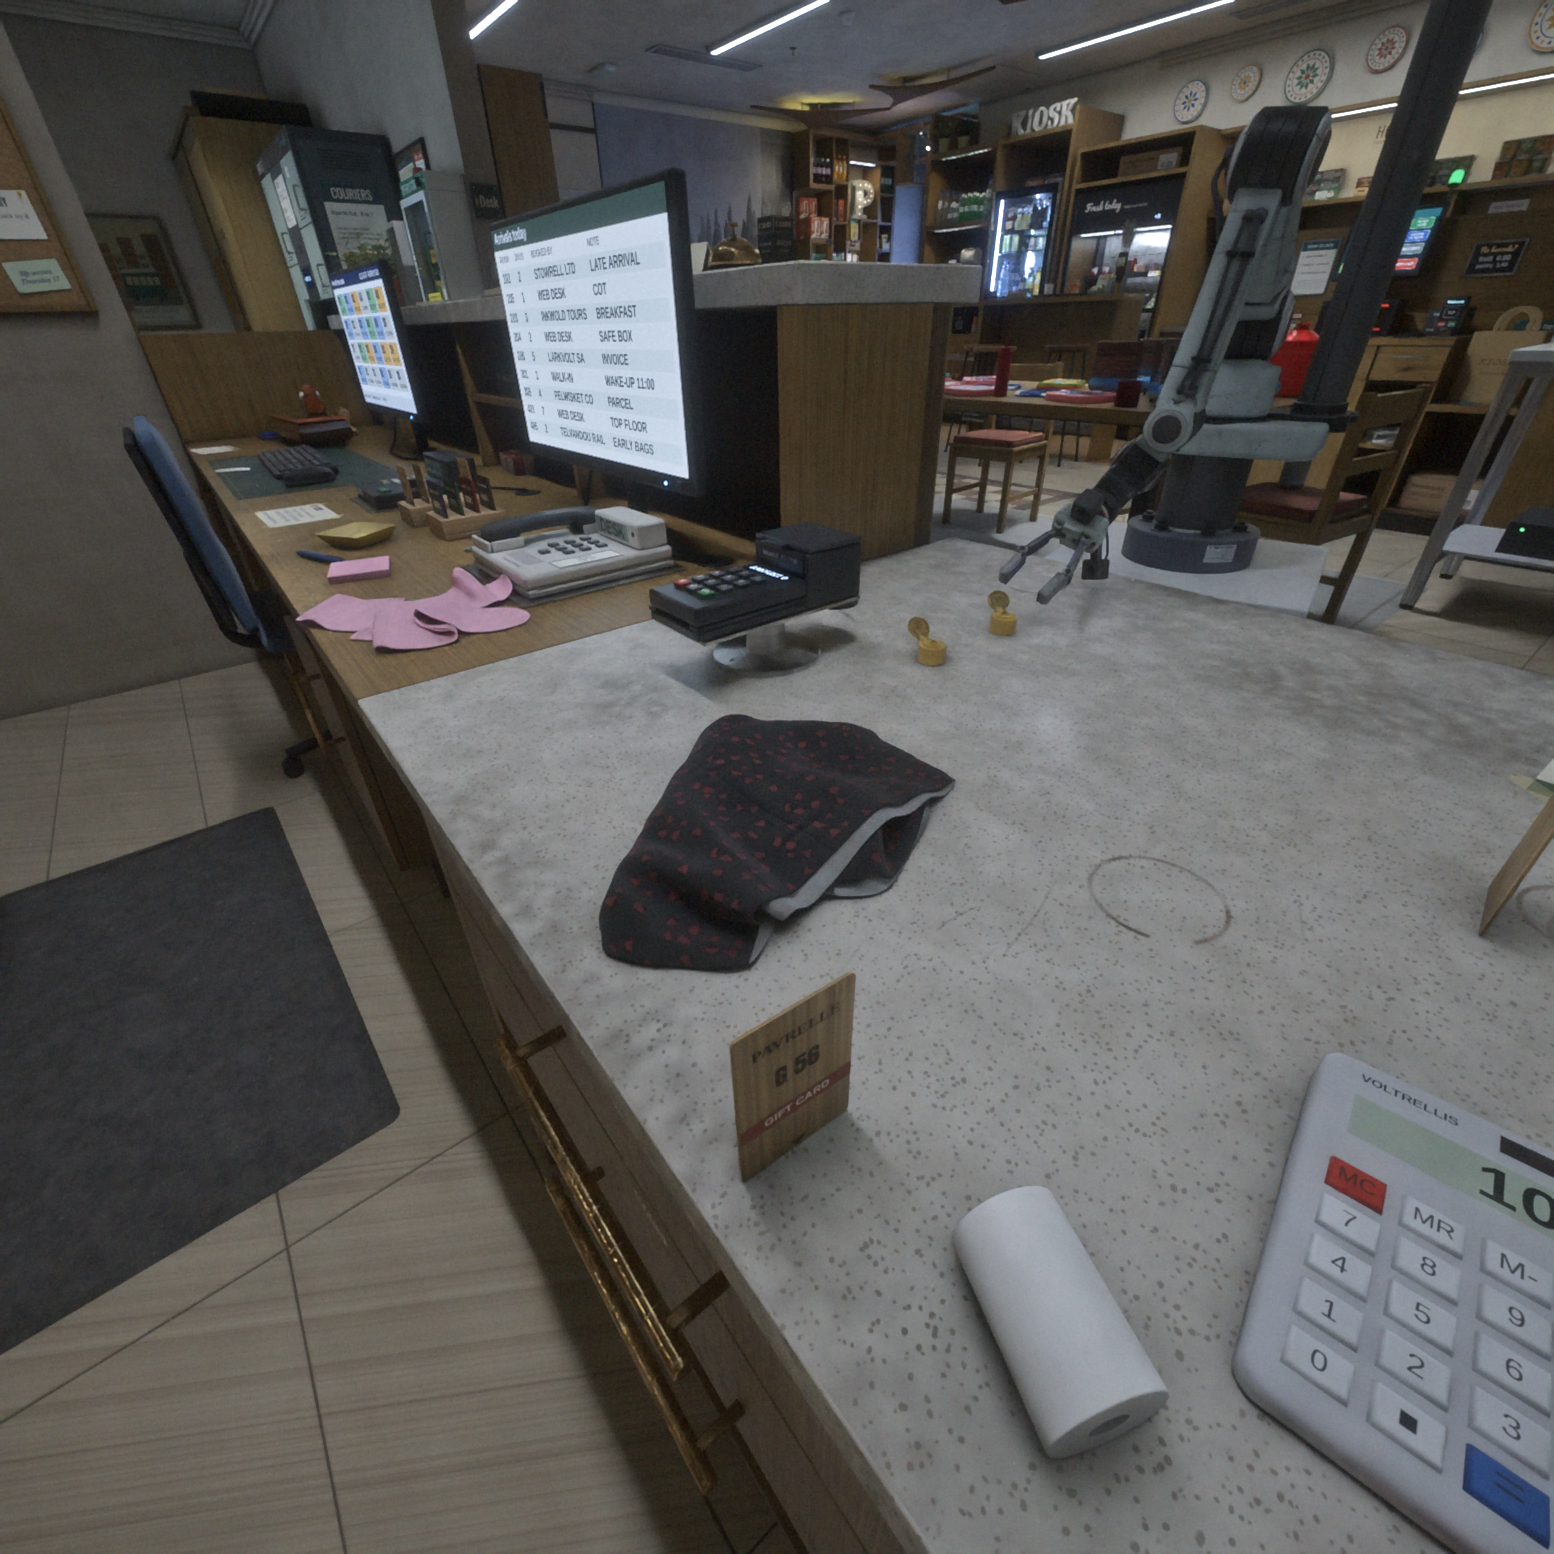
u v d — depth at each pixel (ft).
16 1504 2.481
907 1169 0.923
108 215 16.778
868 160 27.193
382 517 4.265
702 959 1.212
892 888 1.379
